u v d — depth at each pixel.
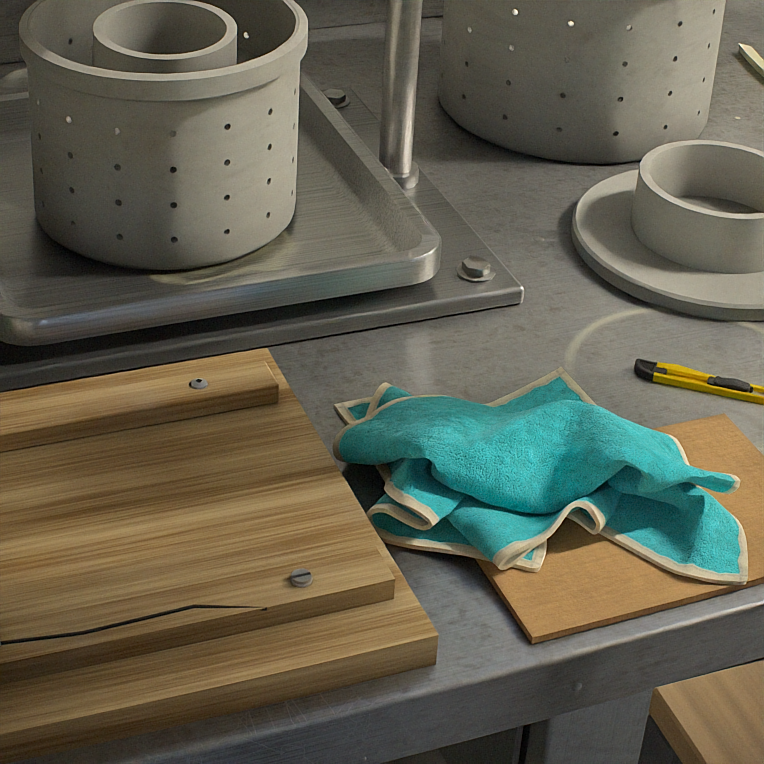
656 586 0.786
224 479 0.811
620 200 1.100
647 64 1.133
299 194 1.070
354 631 0.727
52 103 0.937
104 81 0.905
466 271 1.001
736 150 1.094
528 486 0.810
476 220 1.087
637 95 1.143
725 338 0.987
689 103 1.177
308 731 0.706
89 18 1.031
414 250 0.967
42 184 0.979
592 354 0.962
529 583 0.782
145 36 1.012
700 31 1.148
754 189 1.099
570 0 1.102
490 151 1.174
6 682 0.681
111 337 0.919
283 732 0.701
